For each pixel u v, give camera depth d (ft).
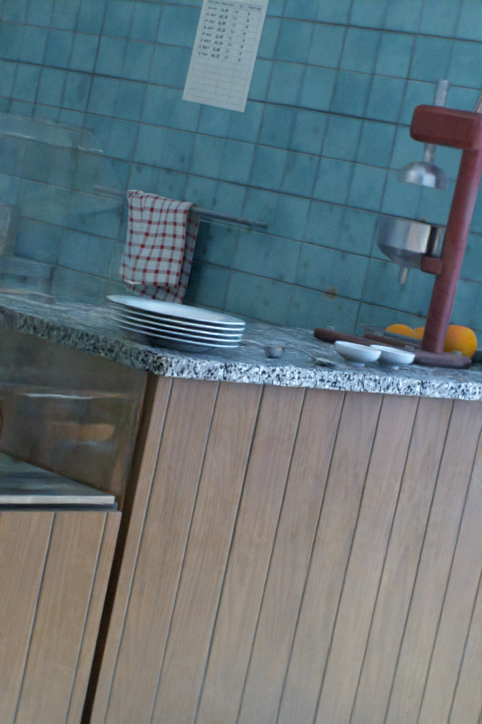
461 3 13.206
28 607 8.484
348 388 9.824
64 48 15.948
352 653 10.470
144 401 8.929
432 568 10.858
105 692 9.073
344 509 10.133
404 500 10.514
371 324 13.570
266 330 11.440
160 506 9.071
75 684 8.814
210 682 9.630
